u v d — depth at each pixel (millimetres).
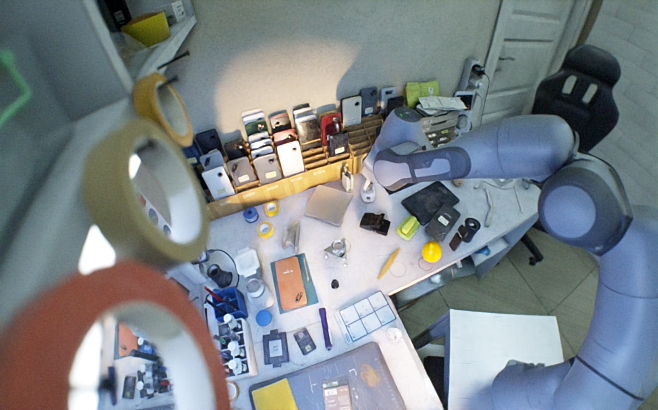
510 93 1302
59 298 53
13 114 78
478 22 836
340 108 935
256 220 858
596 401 193
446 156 425
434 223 779
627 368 181
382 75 891
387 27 759
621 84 897
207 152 827
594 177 218
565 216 238
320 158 914
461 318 635
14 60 78
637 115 858
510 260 1419
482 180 911
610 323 217
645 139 845
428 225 775
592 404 194
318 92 856
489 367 534
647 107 791
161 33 324
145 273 99
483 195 860
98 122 151
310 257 753
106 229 100
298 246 781
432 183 906
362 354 546
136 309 87
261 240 804
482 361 548
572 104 996
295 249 757
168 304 106
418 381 502
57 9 107
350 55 794
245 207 886
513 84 1255
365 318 617
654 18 605
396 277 689
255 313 644
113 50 154
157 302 99
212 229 844
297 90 823
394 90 939
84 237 97
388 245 760
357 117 932
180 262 130
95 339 99
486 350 565
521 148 325
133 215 103
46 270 69
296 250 762
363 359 538
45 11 103
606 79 805
